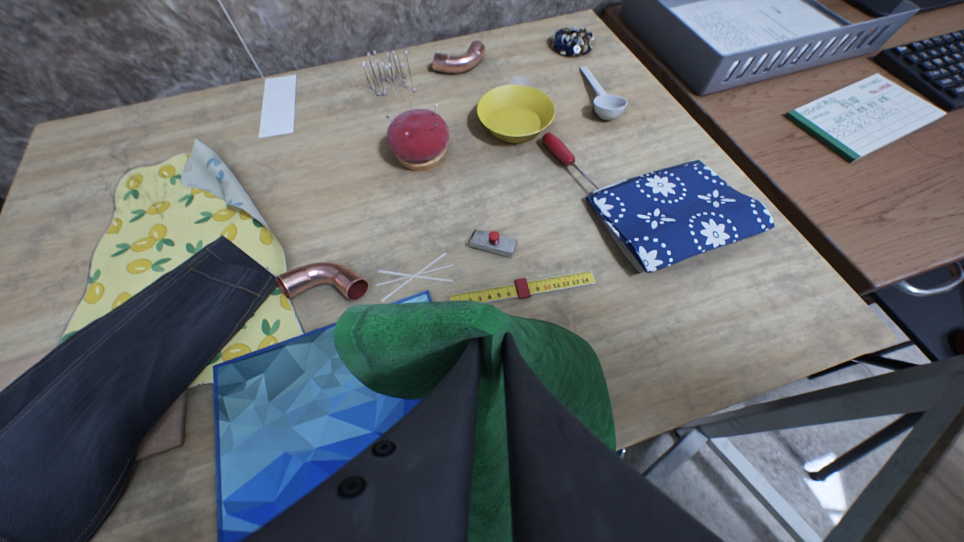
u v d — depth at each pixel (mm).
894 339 331
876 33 548
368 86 529
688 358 327
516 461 71
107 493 279
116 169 459
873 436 776
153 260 390
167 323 343
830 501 919
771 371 320
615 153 453
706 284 362
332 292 367
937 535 287
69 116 562
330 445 296
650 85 516
